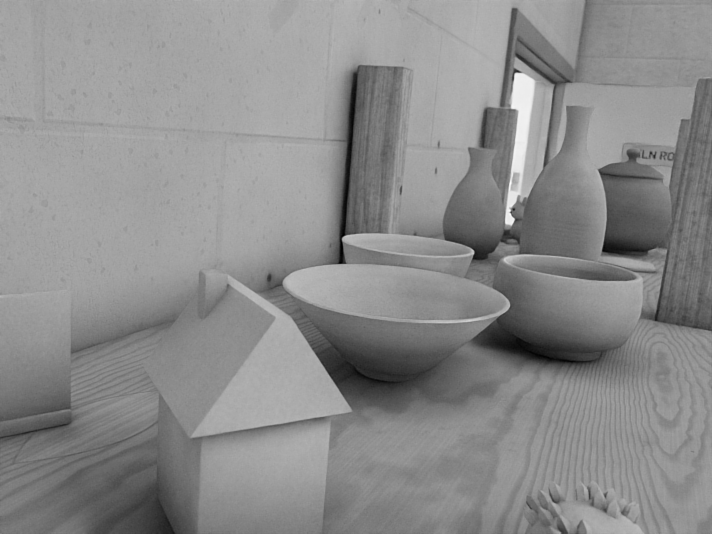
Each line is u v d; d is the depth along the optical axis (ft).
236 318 0.833
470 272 2.935
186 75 1.792
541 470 1.163
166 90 1.730
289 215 2.419
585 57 8.538
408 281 1.791
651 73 8.238
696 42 7.983
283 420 0.800
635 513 0.835
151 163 1.722
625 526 0.795
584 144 2.858
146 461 1.080
